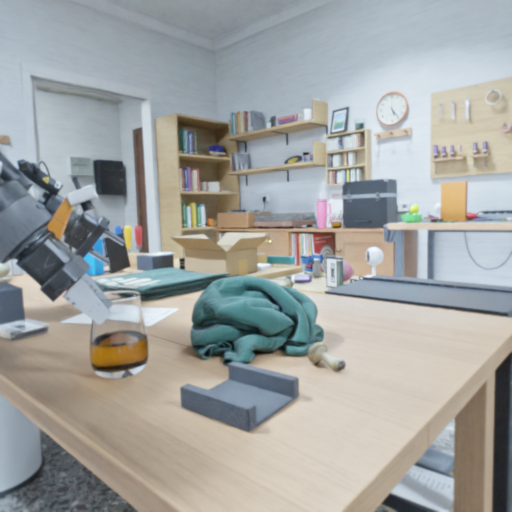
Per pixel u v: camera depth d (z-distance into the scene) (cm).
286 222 348.5
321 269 342.9
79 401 50.7
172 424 44.4
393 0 316.9
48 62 326.7
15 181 53.9
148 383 55.5
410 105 315.0
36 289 132.4
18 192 52.7
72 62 340.3
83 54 346.7
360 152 345.4
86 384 55.8
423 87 307.5
